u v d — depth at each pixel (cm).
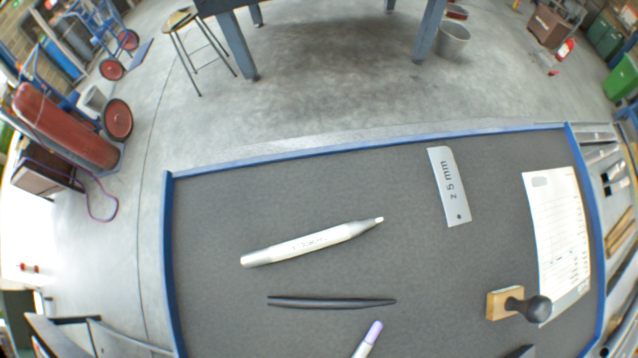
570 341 12.5
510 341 15.0
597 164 39.3
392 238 20.2
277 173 22.7
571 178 21.1
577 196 20.1
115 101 118.7
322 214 21.2
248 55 126.8
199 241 20.4
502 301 15.6
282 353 16.5
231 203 21.8
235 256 19.9
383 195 21.6
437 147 23.0
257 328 17.4
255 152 29.8
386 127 30.5
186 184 22.6
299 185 22.2
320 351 16.6
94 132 109.1
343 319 17.7
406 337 16.8
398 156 23.0
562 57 161.9
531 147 23.1
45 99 50.6
